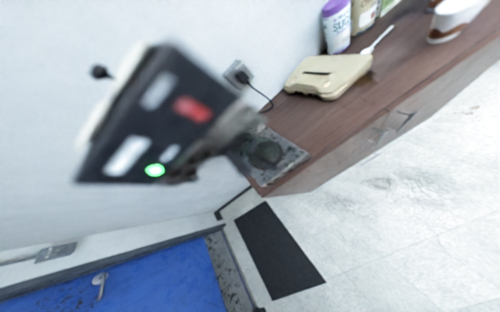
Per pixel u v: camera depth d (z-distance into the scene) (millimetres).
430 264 737
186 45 374
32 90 315
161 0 299
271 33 445
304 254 1066
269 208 1366
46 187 503
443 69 339
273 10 401
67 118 380
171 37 350
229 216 1616
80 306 680
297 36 490
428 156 885
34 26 257
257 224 1377
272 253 1200
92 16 276
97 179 148
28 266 652
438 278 709
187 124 145
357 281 863
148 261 976
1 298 576
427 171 864
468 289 654
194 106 129
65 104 357
